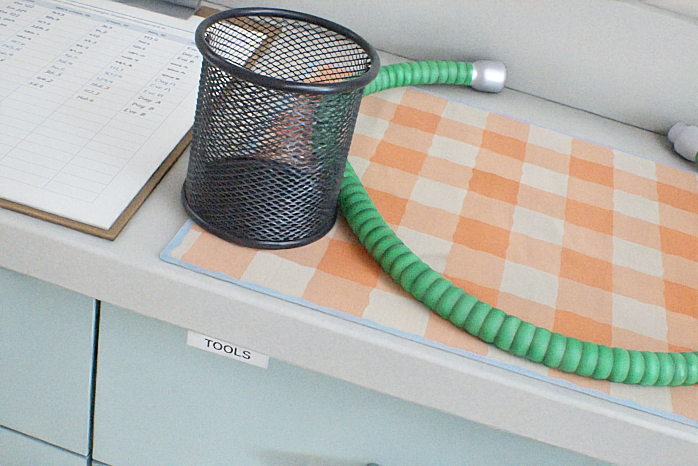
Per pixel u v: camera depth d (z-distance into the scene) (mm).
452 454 497
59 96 553
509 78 705
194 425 532
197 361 505
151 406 532
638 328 486
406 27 703
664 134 699
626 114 698
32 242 455
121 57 612
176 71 611
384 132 606
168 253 456
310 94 421
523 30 683
